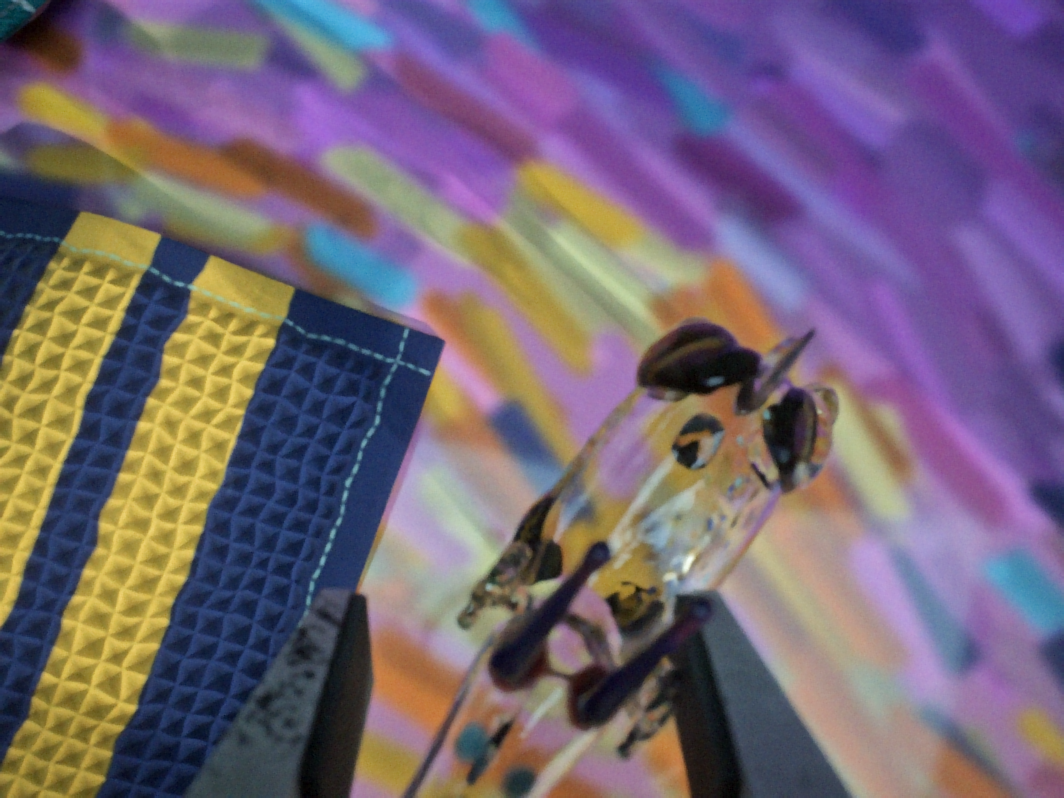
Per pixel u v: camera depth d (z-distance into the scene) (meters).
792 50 0.184
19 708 0.166
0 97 0.199
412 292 0.185
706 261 0.180
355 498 0.177
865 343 0.176
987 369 0.173
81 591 0.169
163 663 0.173
